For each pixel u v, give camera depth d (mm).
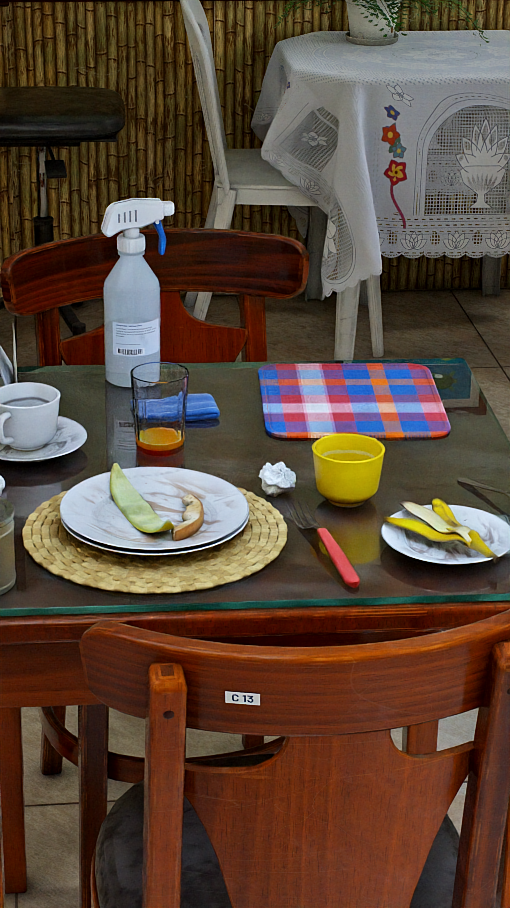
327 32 4833
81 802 2548
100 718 2501
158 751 1620
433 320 4984
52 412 2155
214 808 1690
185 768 1676
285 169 4523
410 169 4443
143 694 1639
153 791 1649
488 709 1659
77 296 2667
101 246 2673
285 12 4854
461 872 1789
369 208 4399
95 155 4946
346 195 4399
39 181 4663
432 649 1606
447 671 1629
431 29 4917
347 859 1722
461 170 4459
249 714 1619
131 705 1653
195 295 5050
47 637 1845
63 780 2969
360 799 1686
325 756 1650
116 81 4874
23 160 4929
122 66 4860
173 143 4958
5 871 2684
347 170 4384
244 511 1983
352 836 1708
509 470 2184
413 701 1633
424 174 4452
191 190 5015
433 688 1633
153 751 1621
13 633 1840
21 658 1883
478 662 1643
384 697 1619
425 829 1736
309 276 5105
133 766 2548
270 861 1715
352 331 4607
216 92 4828
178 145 4961
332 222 4446
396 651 1596
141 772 2549
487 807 1722
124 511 1995
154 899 1723
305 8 4856
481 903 1789
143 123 4927
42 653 1883
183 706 1596
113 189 4988
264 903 1743
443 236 4522
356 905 1756
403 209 4485
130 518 1981
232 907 1750
